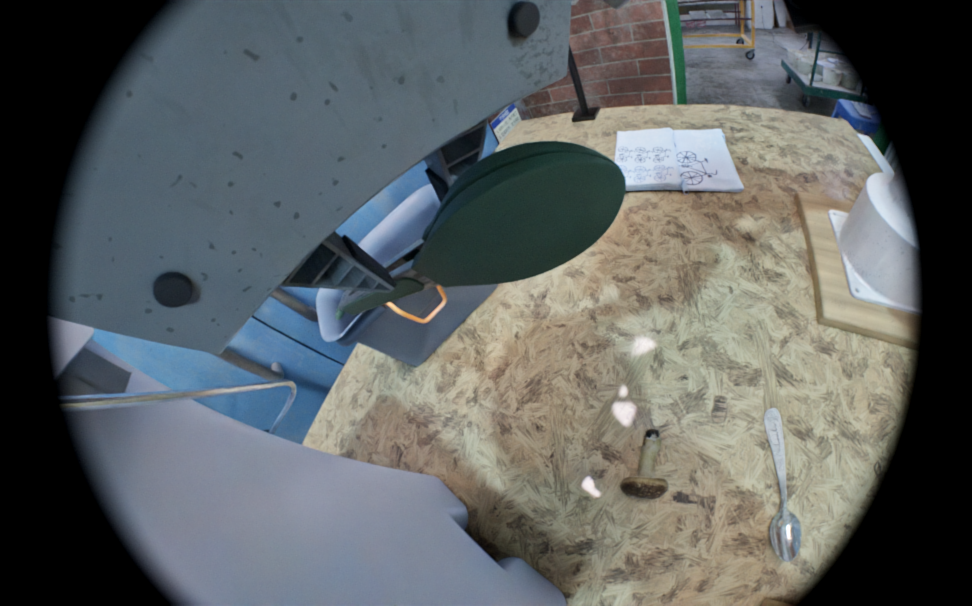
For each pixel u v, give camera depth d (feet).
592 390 0.783
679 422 0.608
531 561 0.566
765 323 0.596
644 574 0.425
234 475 0.265
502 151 0.205
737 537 0.364
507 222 0.217
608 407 0.732
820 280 0.499
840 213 0.501
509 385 0.922
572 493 0.639
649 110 1.456
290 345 1.572
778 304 0.593
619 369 0.777
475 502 0.737
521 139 1.943
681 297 0.789
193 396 0.224
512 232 0.227
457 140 0.271
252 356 1.369
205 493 0.198
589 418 0.741
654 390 0.691
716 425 0.549
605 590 0.440
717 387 0.598
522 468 0.743
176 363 0.979
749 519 0.372
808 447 0.369
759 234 0.727
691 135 1.101
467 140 0.271
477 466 0.806
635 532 0.503
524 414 0.840
